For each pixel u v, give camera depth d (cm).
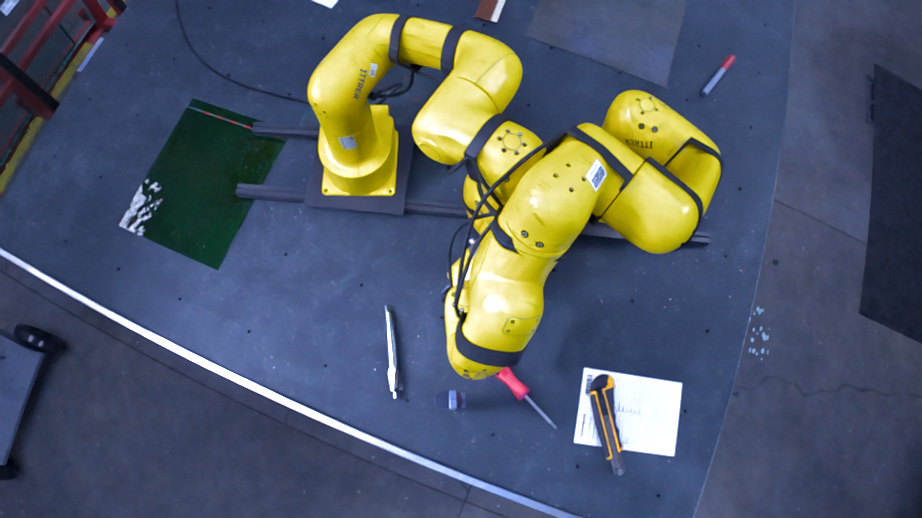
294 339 91.2
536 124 102.7
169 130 102.3
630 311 92.9
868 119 202.8
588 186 50.9
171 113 103.4
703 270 95.0
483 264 59.0
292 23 109.3
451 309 67.6
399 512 161.5
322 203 94.8
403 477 164.8
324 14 109.9
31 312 177.2
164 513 159.6
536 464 85.9
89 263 94.6
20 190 98.9
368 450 166.6
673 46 108.5
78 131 102.6
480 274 59.4
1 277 180.7
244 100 104.0
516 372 90.0
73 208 97.7
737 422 168.8
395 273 94.5
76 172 99.9
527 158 57.1
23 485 159.8
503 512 161.6
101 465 163.1
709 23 110.8
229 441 166.6
